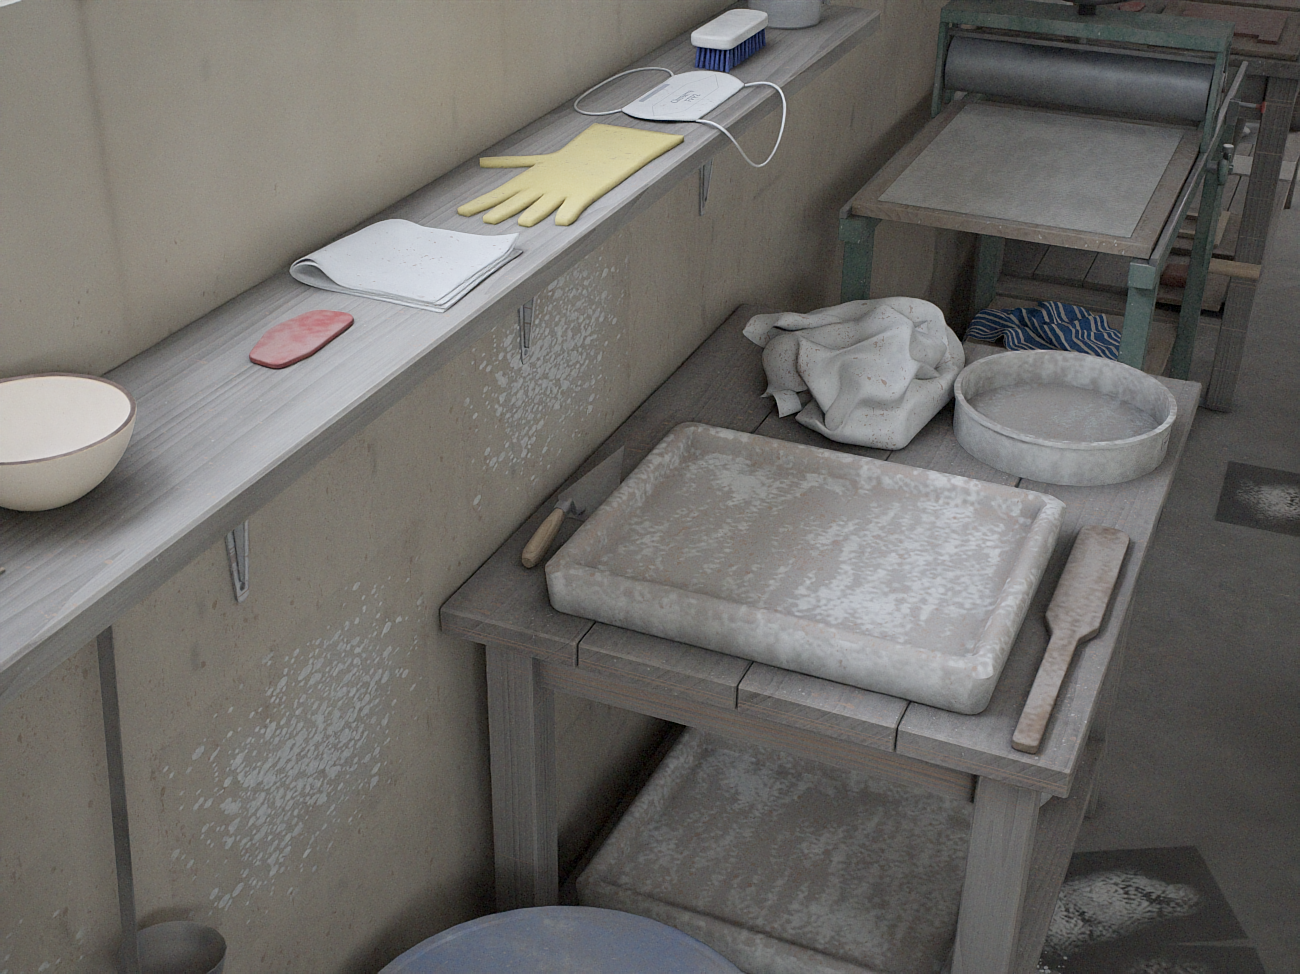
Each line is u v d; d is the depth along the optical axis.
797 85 2.029
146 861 1.447
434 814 1.971
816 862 2.220
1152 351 3.653
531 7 1.782
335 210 1.512
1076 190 2.742
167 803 1.458
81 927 1.380
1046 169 2.835
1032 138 2.986
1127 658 3.081
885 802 2.328
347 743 1.738
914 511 1.994
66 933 1.363
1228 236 4.253
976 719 1.690
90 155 1.202
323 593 1.631
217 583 1.460
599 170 1.671
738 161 2.490
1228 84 3.403
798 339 2.187
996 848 1.741
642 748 2.637
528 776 1.970
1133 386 2.289
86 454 1.040
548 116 1.850
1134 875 2.572
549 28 1.831
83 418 1.132
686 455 2.106
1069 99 3.037
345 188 1.520
